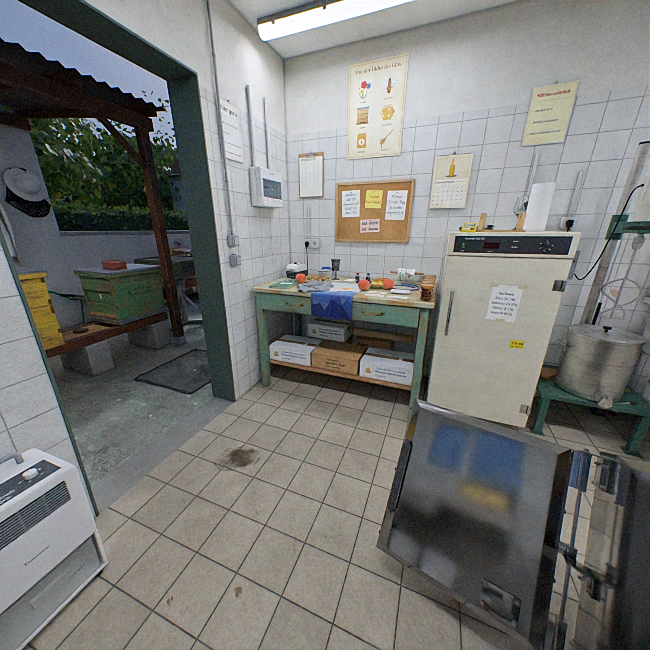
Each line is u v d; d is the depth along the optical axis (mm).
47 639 973
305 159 2417
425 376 2610
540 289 1596
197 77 1565
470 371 1870
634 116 1682
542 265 1560
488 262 1648
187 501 1428
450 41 1874
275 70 2194
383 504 1412
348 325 2517
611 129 1729
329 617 1013
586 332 1729
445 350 1889
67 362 2705
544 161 1876
